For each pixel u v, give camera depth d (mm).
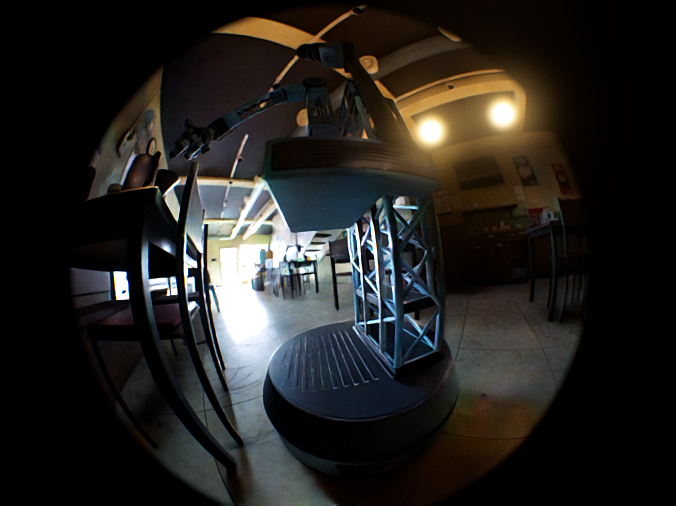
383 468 155
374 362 350
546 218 348
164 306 377
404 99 1197
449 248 2506
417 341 289
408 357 307
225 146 1857
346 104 369
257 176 2840
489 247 1658
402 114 1381
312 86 379
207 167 2200
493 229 1678
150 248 343
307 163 190
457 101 927
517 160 998
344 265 4694
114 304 299
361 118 303
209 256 6818
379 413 184
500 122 801
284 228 5452
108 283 366
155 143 784
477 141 1549
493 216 1738
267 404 271
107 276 359
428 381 229
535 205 959
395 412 178
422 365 280
